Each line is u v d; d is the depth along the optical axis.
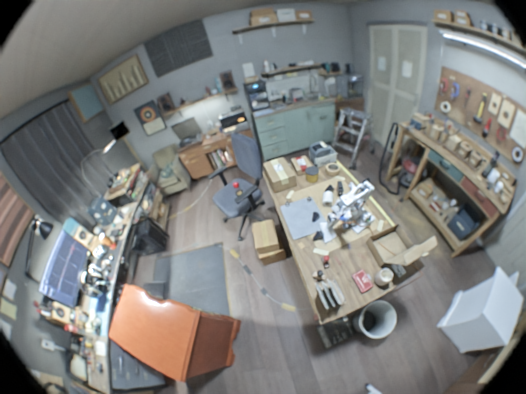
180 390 0.780
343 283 0.664
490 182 0.644
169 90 2.151
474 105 0.790
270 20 1.647
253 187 1.544
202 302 1.459
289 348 1.045
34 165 0.715
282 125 2.447
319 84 2.627
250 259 1.732
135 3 0.572
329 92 2.760
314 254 0.800
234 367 0.972
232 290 1.516
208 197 2.584
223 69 2.169
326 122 2.571
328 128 2.655
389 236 0.751
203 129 2.730
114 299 0.914
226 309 1.383
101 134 1.840
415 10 0.810
